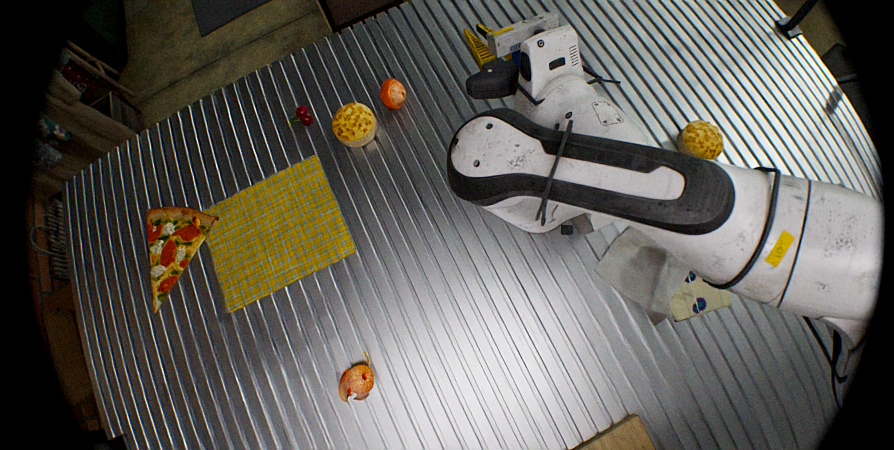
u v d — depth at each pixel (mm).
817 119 747
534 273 691
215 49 1872
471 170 347
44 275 1204
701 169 260
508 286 687
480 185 345
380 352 667
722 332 644
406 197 743
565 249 700
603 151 296
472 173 347
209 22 1921
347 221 747
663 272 630
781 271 247
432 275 699
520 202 369
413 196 742
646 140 363
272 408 648
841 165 719
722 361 631
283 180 763
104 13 1733
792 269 249
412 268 704
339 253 717
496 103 788
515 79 480
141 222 761
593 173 296
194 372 681
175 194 771
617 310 666
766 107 759
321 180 759
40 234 1252
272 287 706
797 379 619
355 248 718
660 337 656
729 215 255
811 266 232
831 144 729
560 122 402
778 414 597
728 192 253
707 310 654
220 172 786
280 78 834
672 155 273
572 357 649
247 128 804
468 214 727
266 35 1873
